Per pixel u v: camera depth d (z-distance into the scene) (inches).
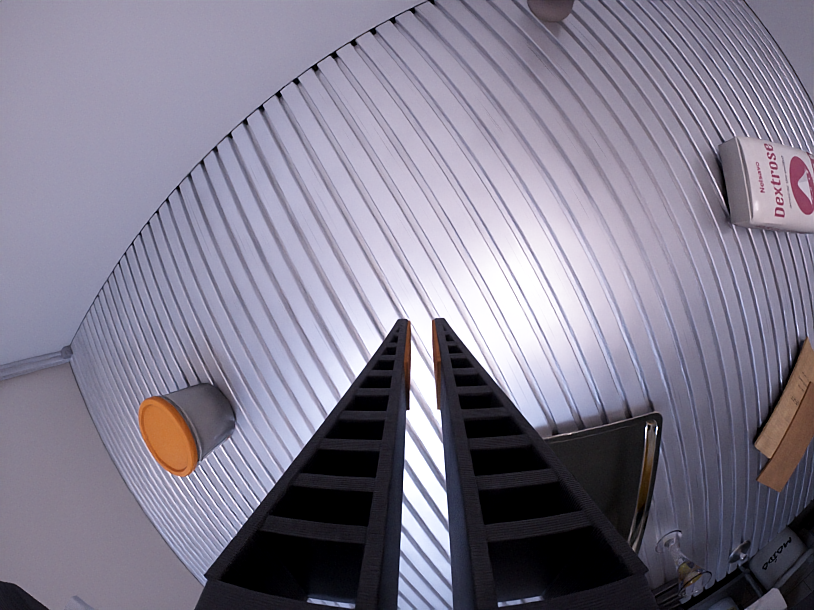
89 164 10.41
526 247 14.15
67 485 17.18
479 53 12.81
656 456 12.66
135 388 20.44
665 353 12.76
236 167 16.13
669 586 13.03
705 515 13.08
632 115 11.65
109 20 5.18
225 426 16.96
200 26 8.32
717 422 12.25
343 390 16.31
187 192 17.07
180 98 11.32
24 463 13.74
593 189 12.70
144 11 5.94
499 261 14.48
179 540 22.93
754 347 11.29
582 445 14.12
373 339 15.64
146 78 8.91
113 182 12.78
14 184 7.06
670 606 13.21
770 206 8.18
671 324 12.74
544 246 13.54
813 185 6.70
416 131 14.05
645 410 13.26
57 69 5.08
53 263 13.43
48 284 14.35
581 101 12.26
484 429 2.35
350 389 2.78
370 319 15.58
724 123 10.17
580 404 13.97
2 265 9.34
